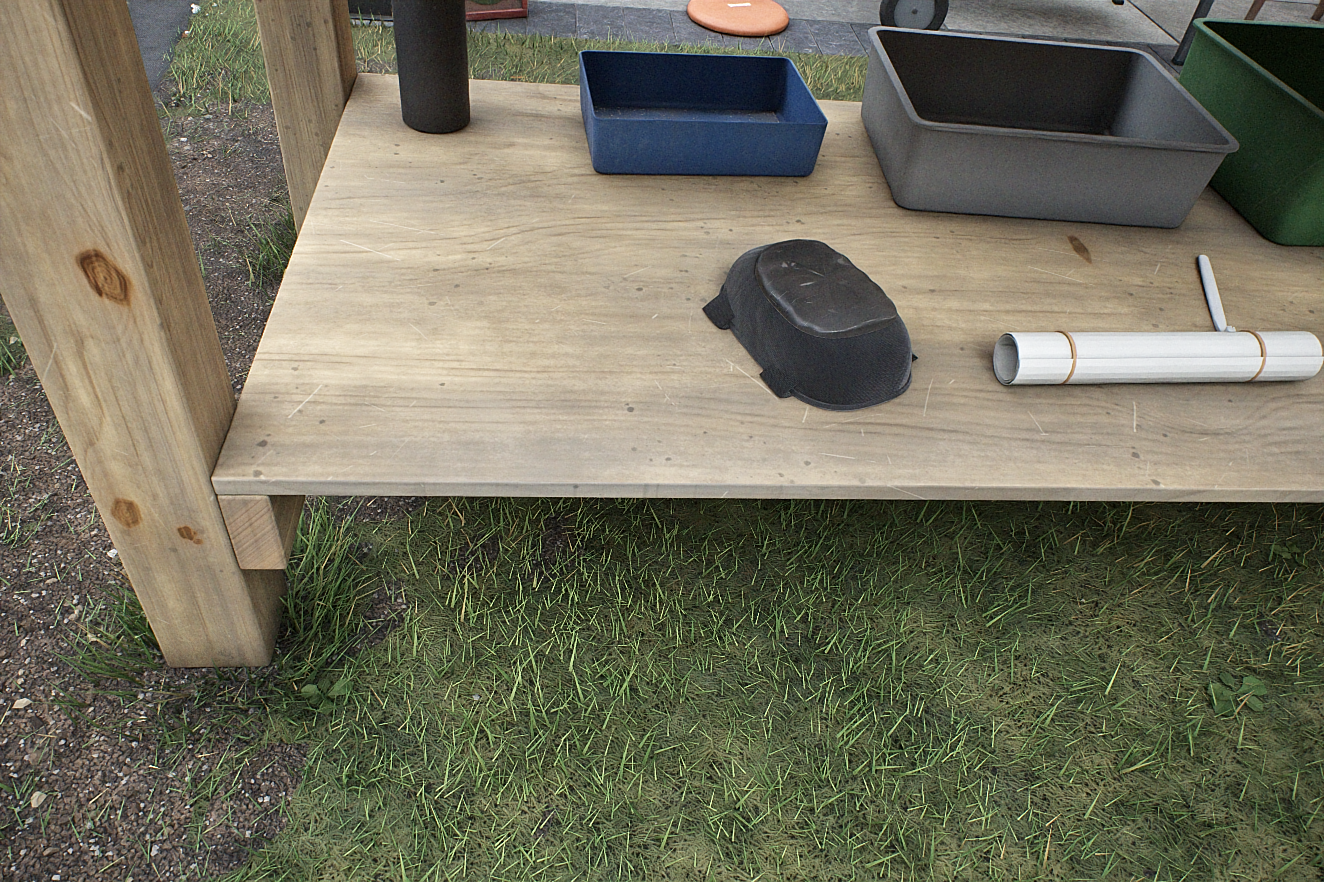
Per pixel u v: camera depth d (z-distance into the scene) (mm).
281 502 766
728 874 779
